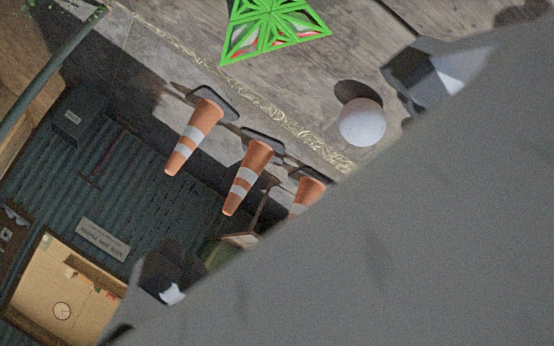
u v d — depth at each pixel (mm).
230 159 2639
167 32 376
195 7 327
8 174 2455
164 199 3087
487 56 58
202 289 53
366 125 316
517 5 192
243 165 2162
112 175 2904
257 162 2165
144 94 2363
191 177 3257
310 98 376
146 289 96
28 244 2457
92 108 2593
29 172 2554
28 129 4461
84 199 2763
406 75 78
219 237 2781
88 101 2585
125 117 2831
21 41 2475
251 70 377
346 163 2055
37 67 2779
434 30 244
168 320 52
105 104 2687
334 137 415
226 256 2760
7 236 2325
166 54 1875
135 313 91
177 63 1907
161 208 3070
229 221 3346
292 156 2233
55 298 4444
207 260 2789
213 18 332
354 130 320
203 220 3221
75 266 4687
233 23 252
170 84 2120
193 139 1984
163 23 365
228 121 2158
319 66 331
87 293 4695
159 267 95
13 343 2216
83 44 2127
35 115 4112
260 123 2075
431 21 239
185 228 3142
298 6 272
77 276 4673
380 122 319
